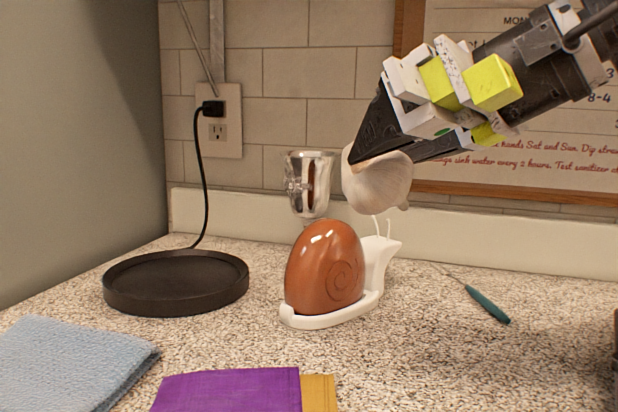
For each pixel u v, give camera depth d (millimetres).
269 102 773
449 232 706
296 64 745
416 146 376
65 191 639
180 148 843
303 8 723
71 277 663
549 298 594
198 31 785
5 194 549
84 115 659
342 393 396
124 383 393
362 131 316
